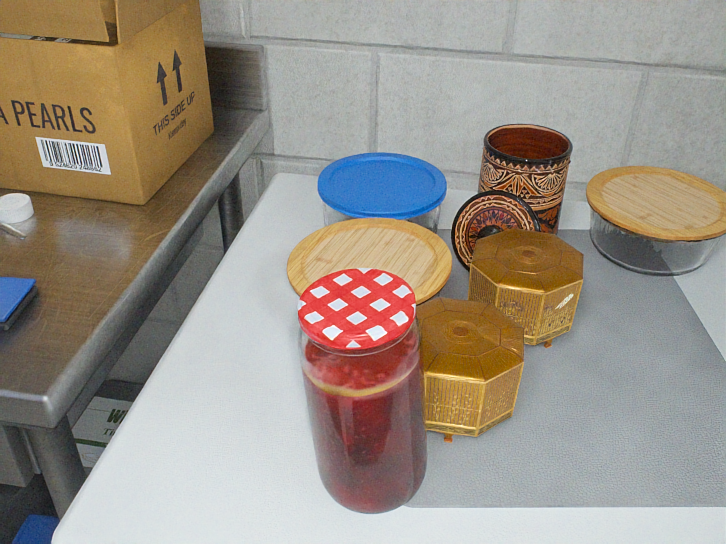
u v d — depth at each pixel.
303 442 0.667
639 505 0.611
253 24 1.127
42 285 0.777
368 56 1.122
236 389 0.722
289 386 0.727
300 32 1.120
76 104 0.853
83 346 0.699
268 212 1.005
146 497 0.616
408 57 1.112
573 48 1.060
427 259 0.773
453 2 1.054
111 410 1.408
